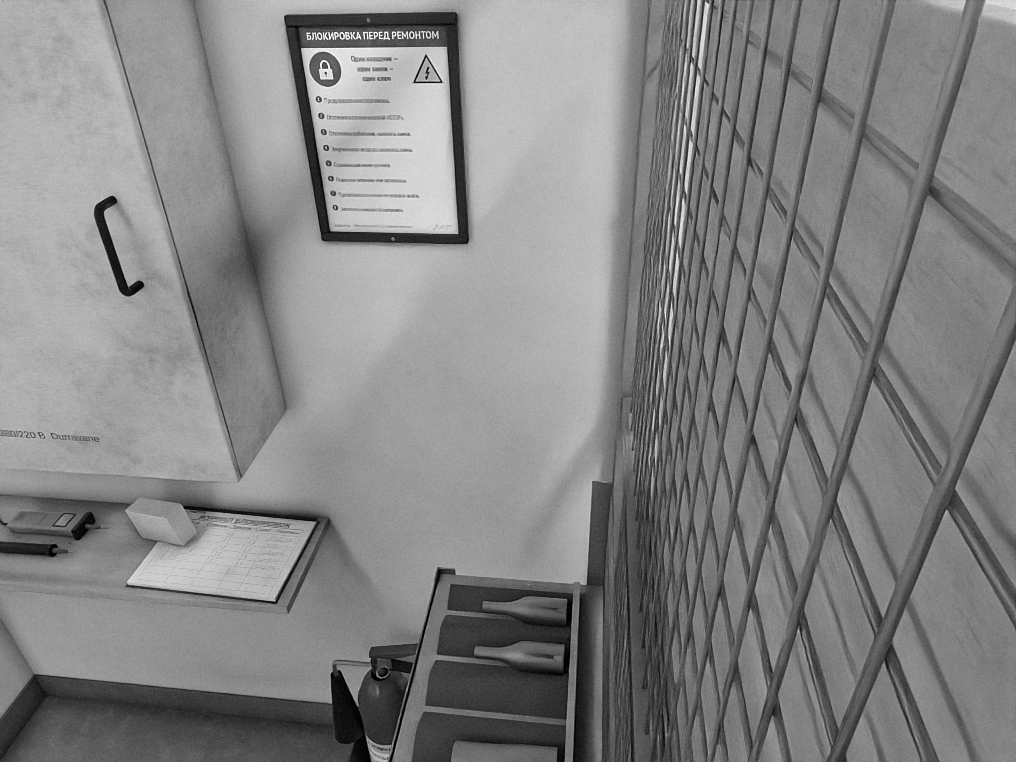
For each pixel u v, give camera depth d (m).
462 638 1.042
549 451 1.349
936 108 0.154
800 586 0.233
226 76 1.050
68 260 0.999
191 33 0.997
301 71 1.020
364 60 1.008
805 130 0.252
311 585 1.641
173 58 0.958
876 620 0.184
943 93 0.152
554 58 0.983
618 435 1.248
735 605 0.444
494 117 1.034
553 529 1.455
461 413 1.326
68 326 1.060
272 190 1.136
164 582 1.361
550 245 1.129
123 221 0.956
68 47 0.841
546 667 0.982
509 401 1.299
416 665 1.021
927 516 0.150
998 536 0.169
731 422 0.481
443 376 1.287
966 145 0.191
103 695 1.993
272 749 1.881
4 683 1.884
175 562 1.403
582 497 1.400
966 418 0.137
